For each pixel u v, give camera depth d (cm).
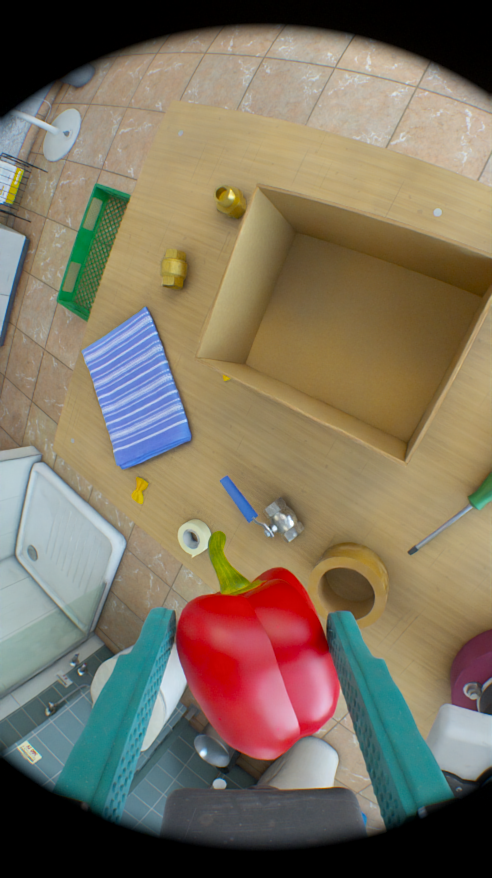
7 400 217.2
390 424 45.0
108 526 186.7
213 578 60.2
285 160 46.3
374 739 9.4
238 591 17.0
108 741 8.6
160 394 58.5
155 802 141.9
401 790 7.4
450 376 30.5
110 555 184.1
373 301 44.0
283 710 14.0
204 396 56.4
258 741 13.6
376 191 42.3
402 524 46.3
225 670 13.5
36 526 214.3
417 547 44.1
